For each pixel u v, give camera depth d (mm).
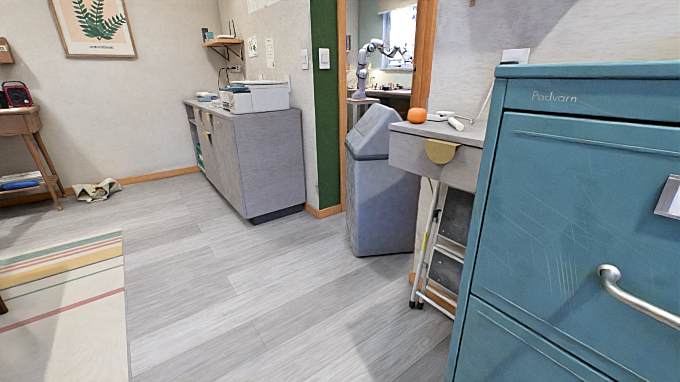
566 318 387
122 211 2369
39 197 2584
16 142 2414
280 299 1426
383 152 1508
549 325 406
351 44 5284
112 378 1063
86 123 2633
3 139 2367
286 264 1685
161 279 1577
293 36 1918
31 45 2309
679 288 294
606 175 320
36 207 2465
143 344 1199
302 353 1151
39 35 2318
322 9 1747
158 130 2970
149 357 1144
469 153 770
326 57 1837
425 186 1302
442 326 1262
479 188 446
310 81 1874
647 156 291
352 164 1594
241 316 1330
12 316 1344
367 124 1580
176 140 3090
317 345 1183
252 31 2421
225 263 1702
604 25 725
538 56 850
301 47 1870
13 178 2290
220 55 3100
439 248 1227
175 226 2123
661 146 282
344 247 1839
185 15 2826
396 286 1500
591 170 330
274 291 1478
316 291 1474
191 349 1174
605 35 727
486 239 455
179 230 2068
